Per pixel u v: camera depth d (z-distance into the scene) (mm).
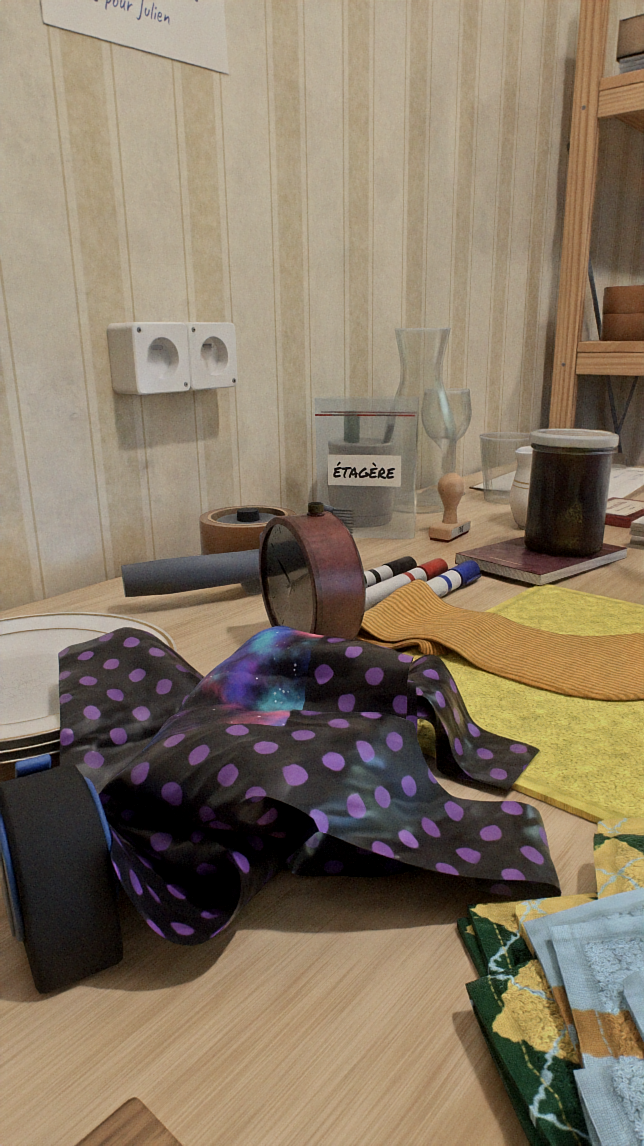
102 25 663
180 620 640
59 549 727
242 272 840
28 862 266
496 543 807
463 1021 264
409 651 561
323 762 305
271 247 867
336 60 892
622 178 1599
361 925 307
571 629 596
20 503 688
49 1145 225
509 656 538
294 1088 241
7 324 649
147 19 695
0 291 639
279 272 884
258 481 920
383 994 275
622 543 852
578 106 1285
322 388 980
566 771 404
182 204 763
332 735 322
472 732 433
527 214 1313
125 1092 241
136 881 281
